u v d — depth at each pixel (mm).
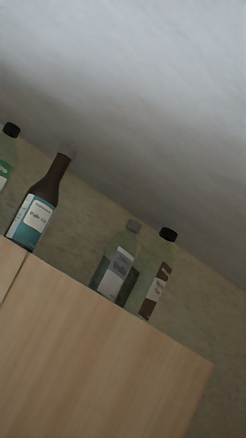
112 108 1161
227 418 1859
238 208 1316
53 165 1379
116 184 1527
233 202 1299
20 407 1216
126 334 1316
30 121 1410
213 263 1751
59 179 1378
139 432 1341
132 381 1328
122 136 1254
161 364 1359
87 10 908
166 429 1372
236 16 772
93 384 1286
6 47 1133
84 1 891
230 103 959
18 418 1215
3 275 1190
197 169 1233
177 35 864
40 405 1235
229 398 1859
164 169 1308
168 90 1009
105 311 1292
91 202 1628
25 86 1249
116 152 1344
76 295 1260
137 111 1125
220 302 1829
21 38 1076
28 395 1222
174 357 1374
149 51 932
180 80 965
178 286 1761
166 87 1003
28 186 1548
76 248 1614
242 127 1008
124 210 1673
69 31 984
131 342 1323
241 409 1881
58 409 1252
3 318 1193
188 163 1227
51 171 1375
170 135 1152
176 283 1757
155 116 1111
